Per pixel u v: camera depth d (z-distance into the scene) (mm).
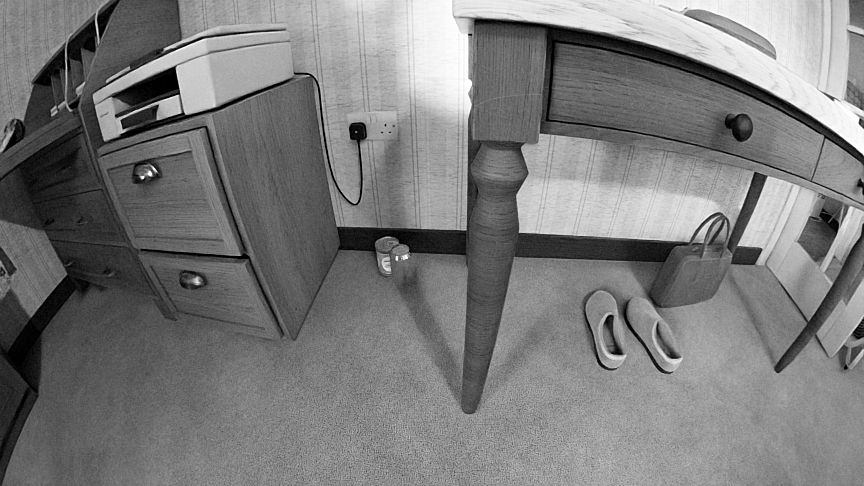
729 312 816
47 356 596
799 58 466
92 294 917
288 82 707
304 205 845
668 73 239
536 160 911
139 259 694
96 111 436
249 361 758
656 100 259
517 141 291
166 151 463
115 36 438
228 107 482
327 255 1025
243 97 575
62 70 526
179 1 624
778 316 750
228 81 477
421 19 702
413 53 761
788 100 180
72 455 365
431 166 958
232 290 681
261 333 758
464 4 207
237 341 810
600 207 976
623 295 935
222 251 598
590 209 985
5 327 450
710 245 807
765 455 392
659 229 993
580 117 286
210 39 396
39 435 340
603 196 951
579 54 249
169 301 748
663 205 936
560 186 951
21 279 582
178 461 488
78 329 746
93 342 716
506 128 285
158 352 740
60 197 586
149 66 396
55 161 503
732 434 483
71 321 770
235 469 510
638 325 782
